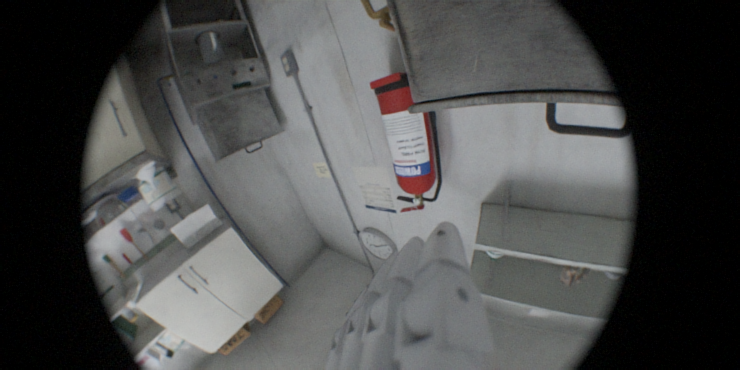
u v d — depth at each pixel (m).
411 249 0.063
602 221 0.267
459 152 0.530
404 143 0.462
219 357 0.980
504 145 0.424
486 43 0.098
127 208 0.430
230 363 0.936
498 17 0.079
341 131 0.804
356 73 0.582
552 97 0.087
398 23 0.131
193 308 0.728
